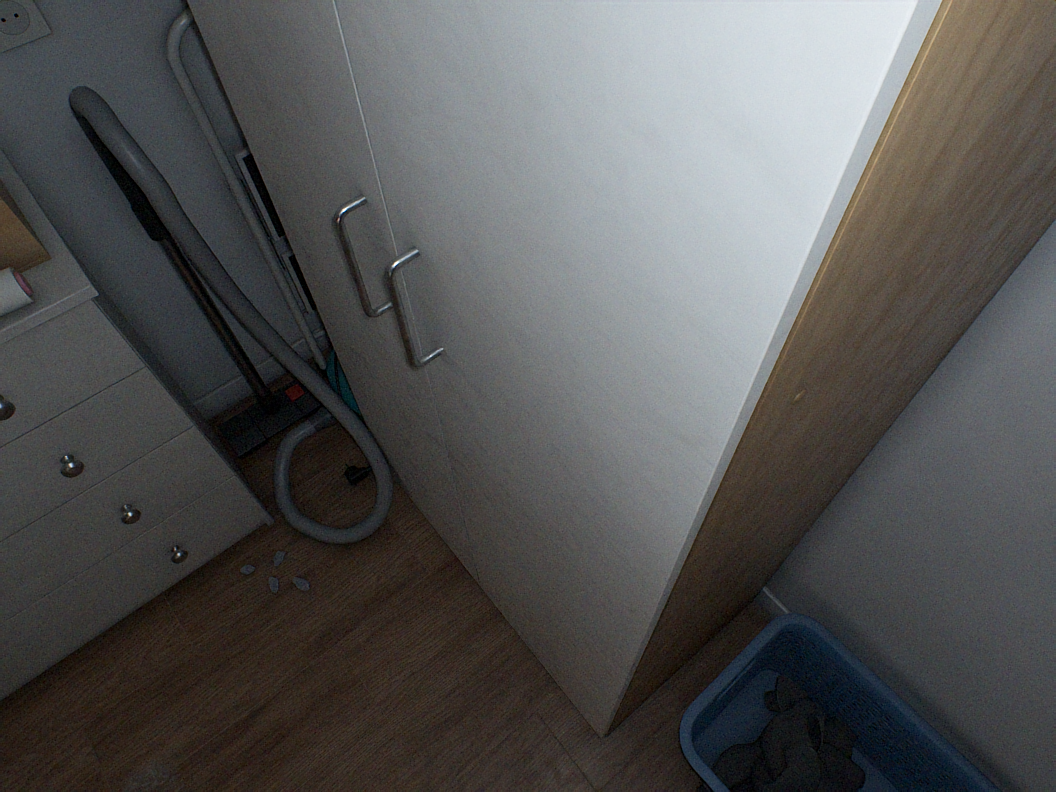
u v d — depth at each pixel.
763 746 1.431
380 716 1.585
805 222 0.292
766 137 0.283
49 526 1.318
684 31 0.286
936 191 0.358
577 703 1.476
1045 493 0.892
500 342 0.650
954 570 1.102
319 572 1.752
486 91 0.430
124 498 1.393
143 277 1.575
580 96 0.361
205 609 1.711
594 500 0.688
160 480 1.423
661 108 0.321
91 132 1.224
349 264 0.775
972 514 1.008
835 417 0.636
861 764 1.518
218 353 1.856
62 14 1.171
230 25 0.763
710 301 0.370
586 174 0.395
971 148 0.347
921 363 0.770
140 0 1.227
